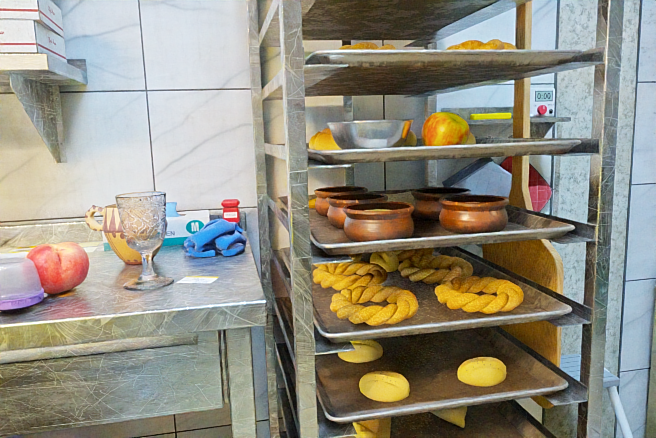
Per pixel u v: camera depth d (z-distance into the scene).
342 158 0.712
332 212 0.939
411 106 1.420
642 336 1.685
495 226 0.839
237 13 1.298
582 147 0.800
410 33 1.190
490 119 1.332
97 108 1.268
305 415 0.735
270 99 1.282
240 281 0.886
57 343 0.732
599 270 0.794
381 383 0.838
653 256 1.647
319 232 0.915
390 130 0.752
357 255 1.194
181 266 1.002
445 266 1.105
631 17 1.494
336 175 1.409
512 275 1.021
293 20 0.652
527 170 1.037
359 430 0.956
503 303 0.838
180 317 0.761
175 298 0.804
